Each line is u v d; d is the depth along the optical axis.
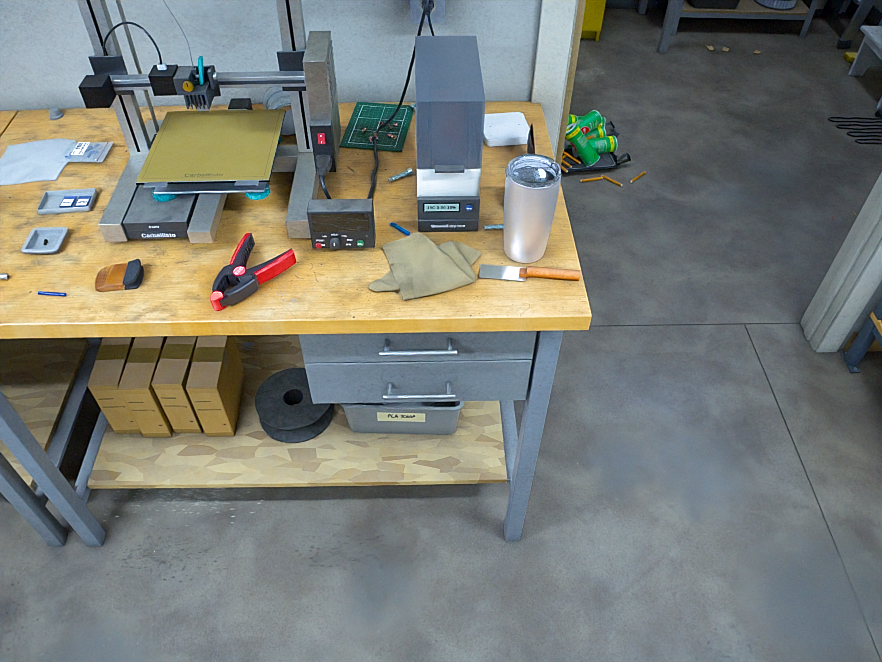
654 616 1.714
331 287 1.192
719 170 2.971
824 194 2.870
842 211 2.796
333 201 1.196
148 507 1.900
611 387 2.190
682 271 2.546
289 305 1.163
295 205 1.257
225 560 1.802
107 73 1.224
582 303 1.172
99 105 1.202
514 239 1.198
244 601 1.731
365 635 1.680
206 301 1.168
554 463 2.006
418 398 1.318
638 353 2.283
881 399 2.163
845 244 2.107
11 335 1.150
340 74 1.547
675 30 3.808
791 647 1.660
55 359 2.013
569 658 1.647
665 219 2.745
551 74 1.546
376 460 1.800
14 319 1.138
